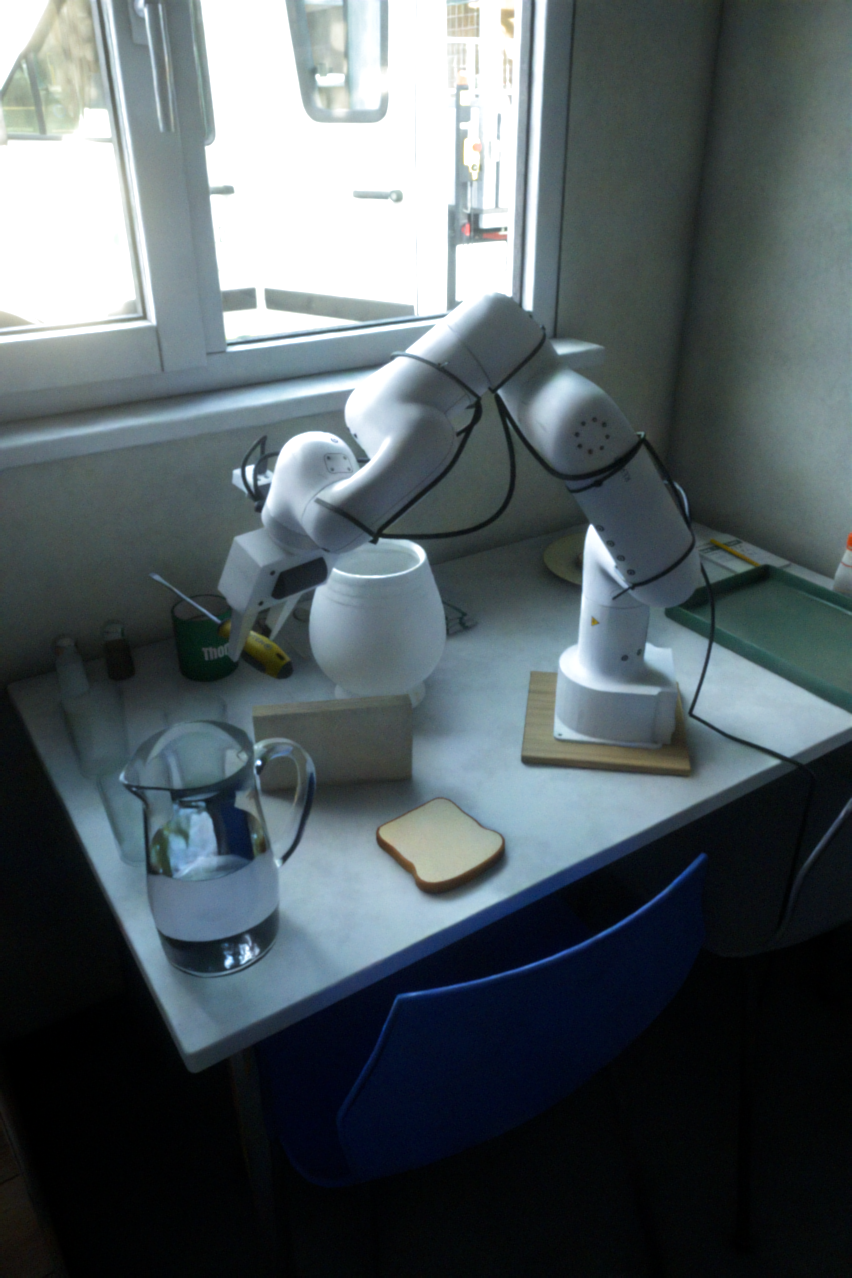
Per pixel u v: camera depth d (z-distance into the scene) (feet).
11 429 3.750
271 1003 2.714
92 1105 5.055
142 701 4.112
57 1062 5.286
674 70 4.866
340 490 2.911
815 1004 5.590
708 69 4.979
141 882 3.145
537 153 4.664
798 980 5.745
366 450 3.014
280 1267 3.536
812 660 4.349
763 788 4.982
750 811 4.852
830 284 4.783
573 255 4.997
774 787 4.981
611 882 6.484
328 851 3.270
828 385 4.946
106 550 4.265
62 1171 4.741
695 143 5.132
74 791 3.570
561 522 5.761
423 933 2.941
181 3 3.557
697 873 2.843
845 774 5.536
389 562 4.103
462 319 2.927
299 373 4.433
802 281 4.910
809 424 5.105
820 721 3.940
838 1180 4.672
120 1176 4.717
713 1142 4.849
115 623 4.139
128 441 3.812
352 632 3.725
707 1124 4.935
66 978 5.132
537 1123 4.947
